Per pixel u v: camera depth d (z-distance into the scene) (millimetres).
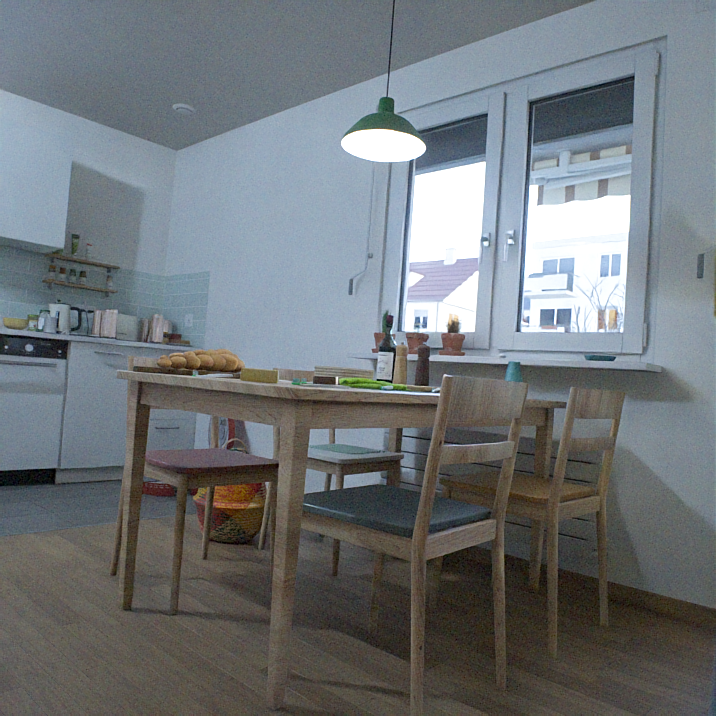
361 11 2774
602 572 2040
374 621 1833
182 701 1384
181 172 4711
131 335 4266
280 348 3756
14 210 3614
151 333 4092
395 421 1667
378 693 1493
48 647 1584
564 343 2544
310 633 1821
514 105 2786
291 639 1768
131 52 3282
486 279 2819
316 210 3633
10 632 1648
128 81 3633
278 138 3932
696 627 2064
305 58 3236
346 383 2020
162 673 1505
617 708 1486
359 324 3330
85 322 4300
